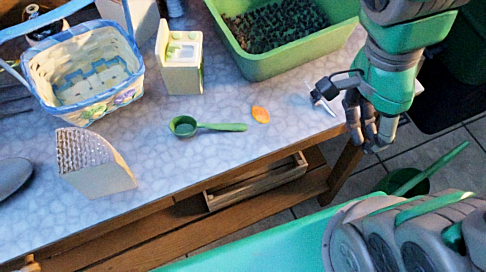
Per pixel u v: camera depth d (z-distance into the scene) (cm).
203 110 72.1
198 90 72.2
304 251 59.5
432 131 165.7
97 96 60.0
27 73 60.7
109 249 121.6
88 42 69.2
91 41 69.4
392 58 36.9
